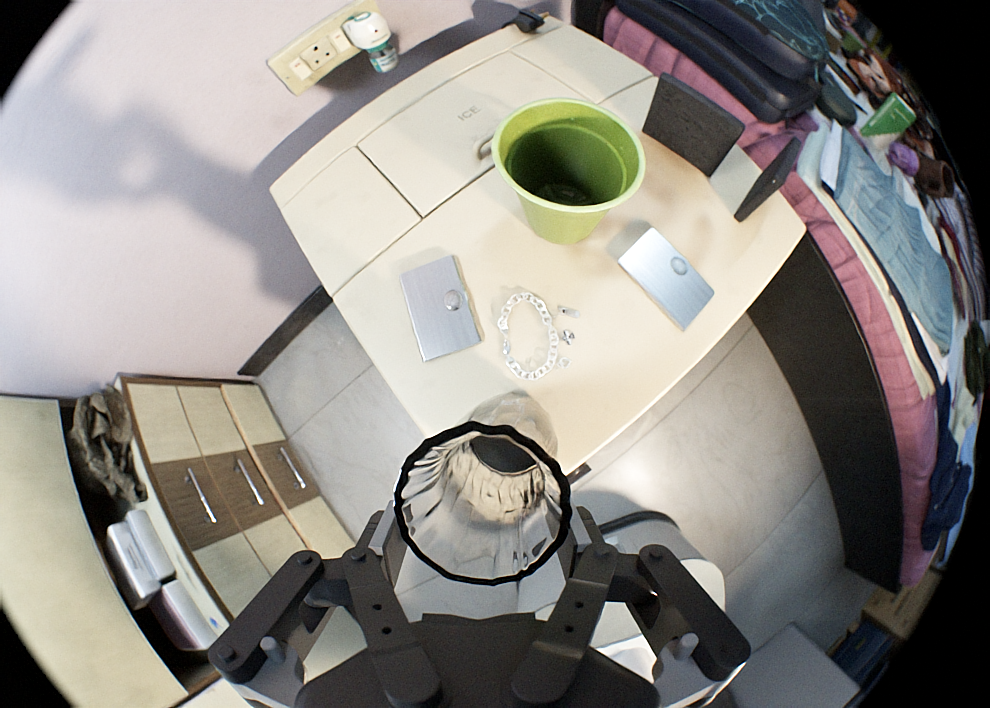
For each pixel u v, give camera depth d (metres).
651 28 0.375
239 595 0.469
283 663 0.055
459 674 0.055
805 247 0.424
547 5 0.447
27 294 0.205
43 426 0.294
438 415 0.332
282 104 0.396
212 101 0.304
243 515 0.639
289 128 0.447
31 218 0.152
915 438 0.222
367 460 0.927
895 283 0.212
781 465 0.693
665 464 0.778
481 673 0.055
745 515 0.704
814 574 0.581
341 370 0.967
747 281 0.283
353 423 0.945
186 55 0.209
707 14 0.248
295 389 0.993
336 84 0.427
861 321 0.355
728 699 0.552
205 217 0.467
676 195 0.306
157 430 0.550
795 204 0.402
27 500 0.175
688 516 0.746
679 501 0.758
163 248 0.438
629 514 0.772
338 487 0.936
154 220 0.382
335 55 0.350
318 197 0.387
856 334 0.371
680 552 0.524
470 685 0.051
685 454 0.770
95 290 0.355
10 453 0.171
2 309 0.153
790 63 0.195
